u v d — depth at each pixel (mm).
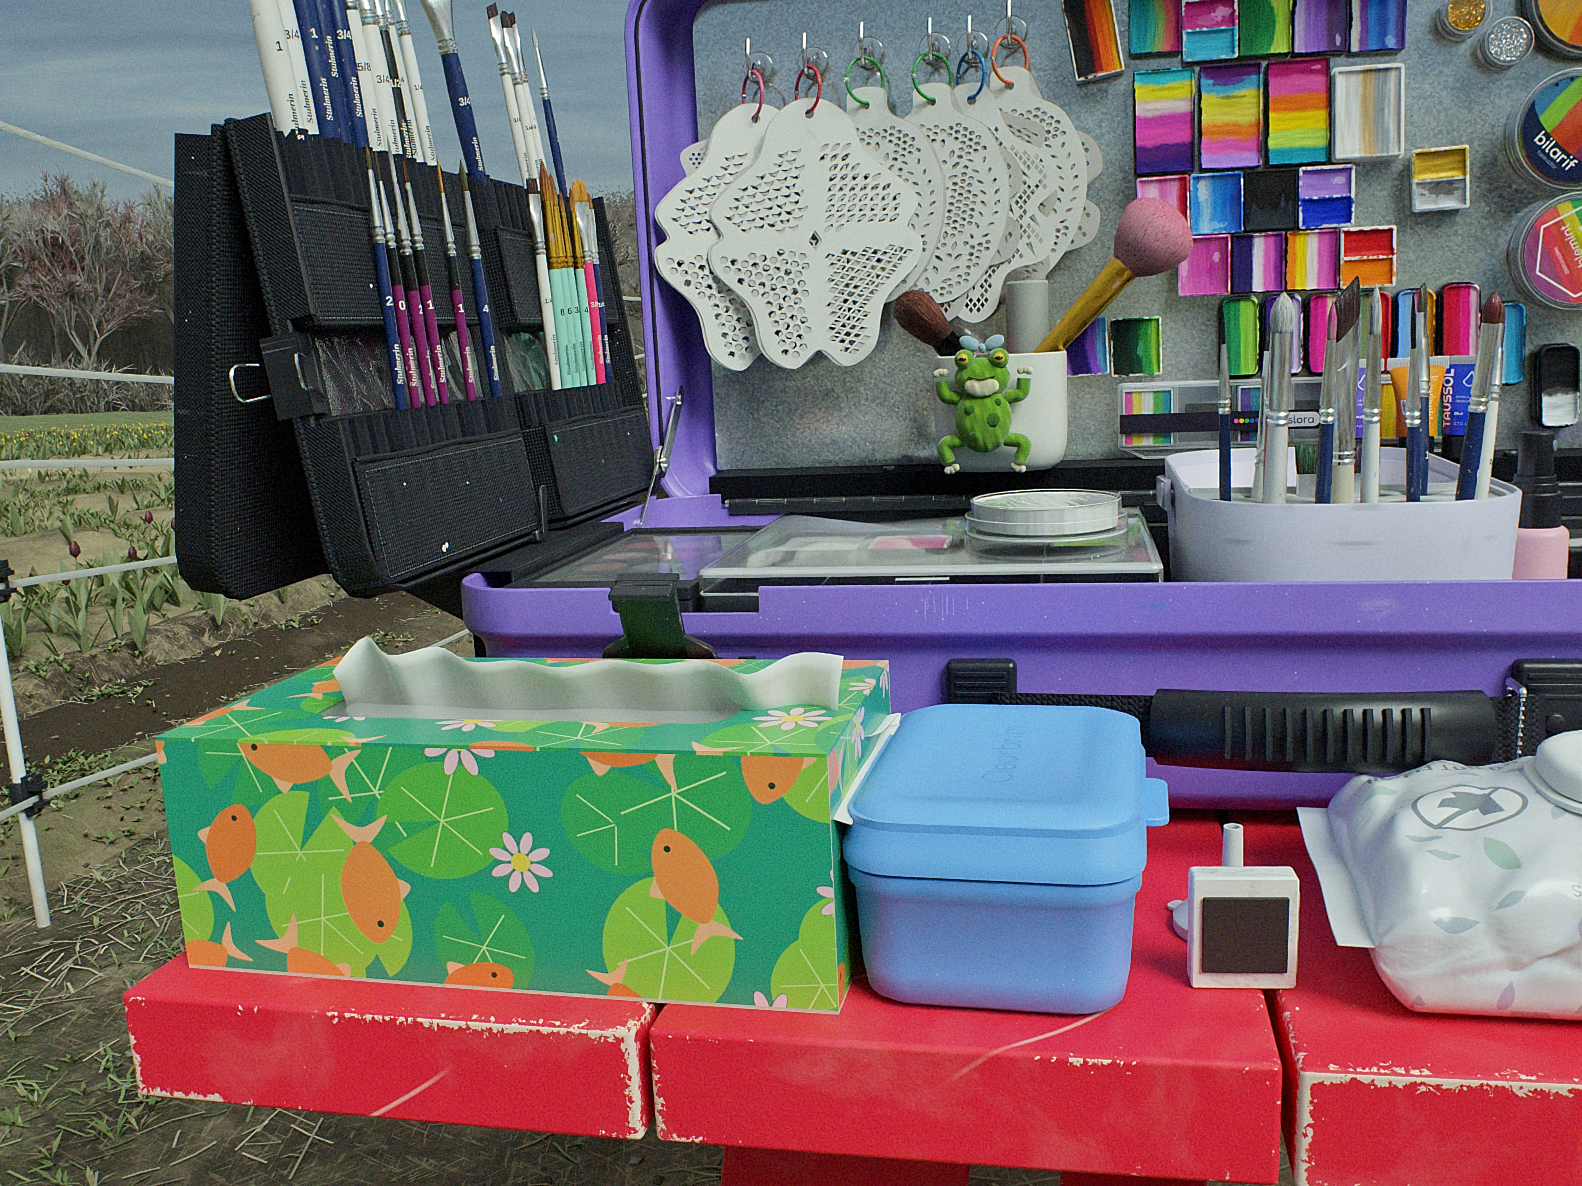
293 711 472
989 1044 390
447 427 628
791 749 402
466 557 633
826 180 862
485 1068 422
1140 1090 380
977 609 536
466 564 618
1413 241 825
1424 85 807
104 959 2212
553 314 767
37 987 2119
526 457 697
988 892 393
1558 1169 359
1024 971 399
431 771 427
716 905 414
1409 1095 363
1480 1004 380
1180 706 499
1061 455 828
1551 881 375
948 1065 390
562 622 573
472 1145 1648
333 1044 432
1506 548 540
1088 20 827
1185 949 442
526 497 690
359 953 446
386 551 549
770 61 877
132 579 5201
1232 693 491
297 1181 1587
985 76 826
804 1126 404
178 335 537
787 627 554
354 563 542
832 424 921
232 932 456
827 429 922
